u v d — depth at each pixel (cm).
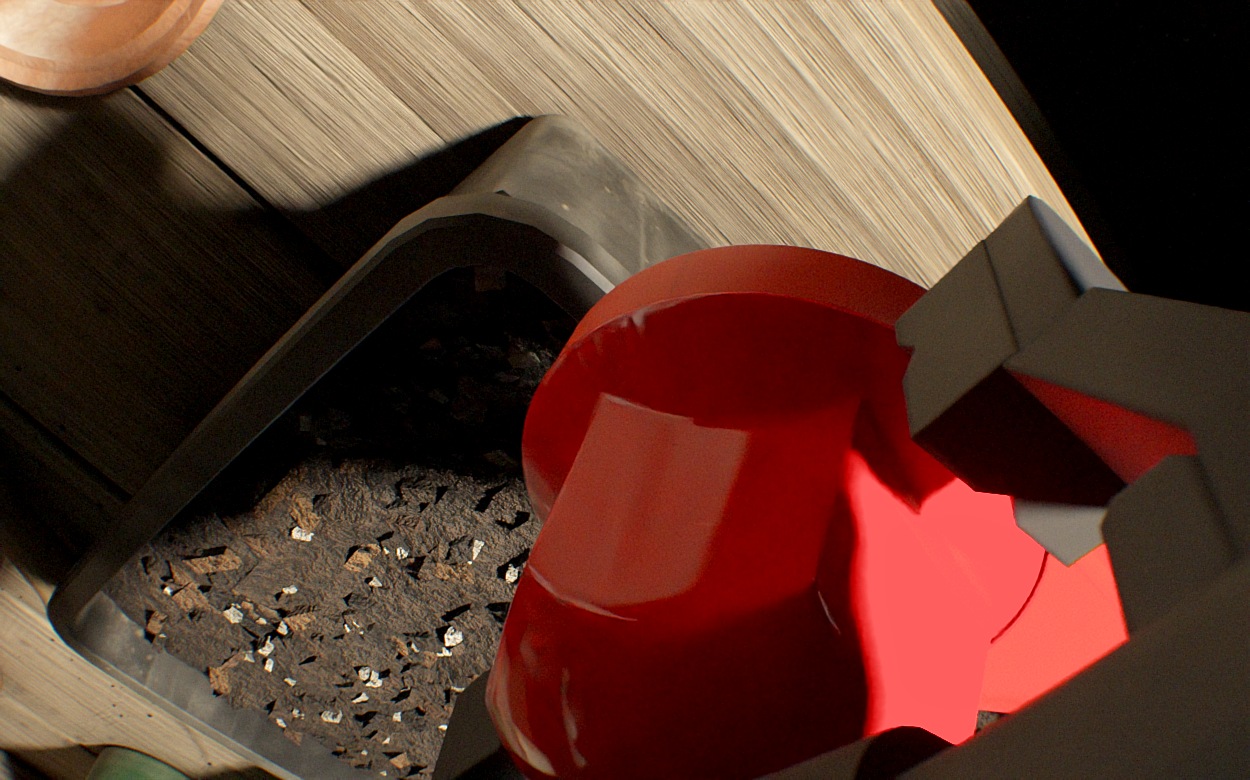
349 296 13.7
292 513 19.6
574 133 16.6
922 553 7.7
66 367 24.1
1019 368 5.6
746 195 18.1
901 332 7.2
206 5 14.5
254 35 16.9
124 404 24.8
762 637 6.5
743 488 7.5
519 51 16.7
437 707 24.3
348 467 18.3
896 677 6.9
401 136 18.2
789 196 18.0
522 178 14.8
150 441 25.7
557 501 7.9
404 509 19.0
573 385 9.1
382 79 17.4
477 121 17.8
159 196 19.8
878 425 7.9
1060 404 5.5
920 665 7.1
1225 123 97.9
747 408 8.0
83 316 22.7
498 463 17.8
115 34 15.6
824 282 8.2
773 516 7.2
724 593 6.7
